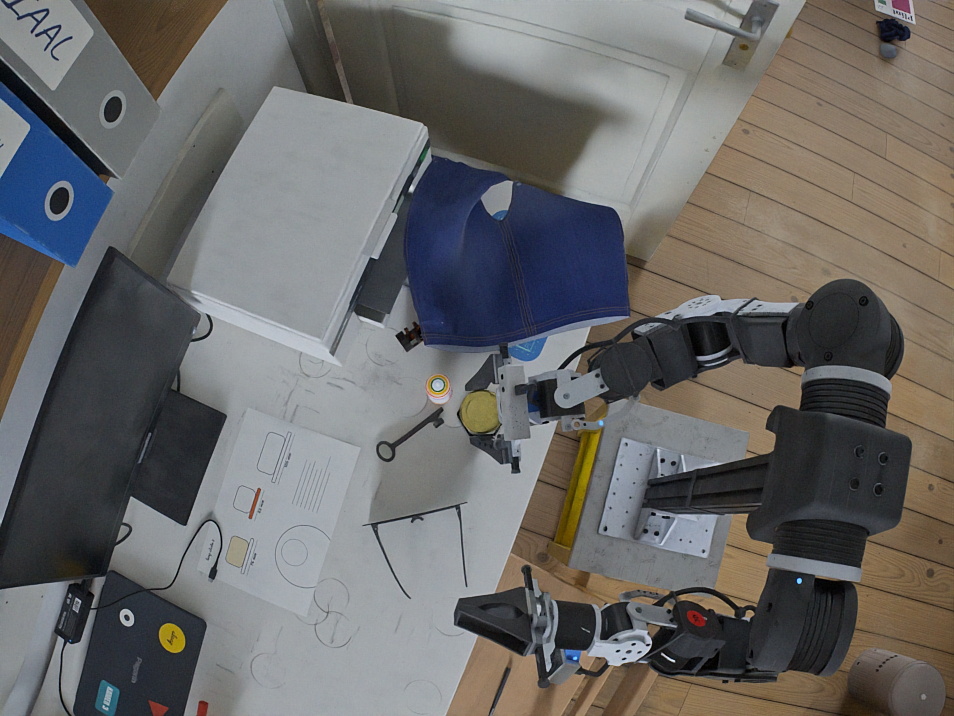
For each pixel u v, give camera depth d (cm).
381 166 95.7
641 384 74.3
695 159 130.5
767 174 196.1
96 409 73.7
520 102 133.6
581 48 111.0
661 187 146.2
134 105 44.6
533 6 102.4
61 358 64.3
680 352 76.1
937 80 211.1
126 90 42.7
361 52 130.5
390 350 104.5
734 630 68.5
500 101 135.6
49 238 40.6
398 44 125.3
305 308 90.1
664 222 161.4
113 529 85.0
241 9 92.4
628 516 123.2
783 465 58.9
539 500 171.1
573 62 115.0
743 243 189.8
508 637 64.1
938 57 214.4
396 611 94.5
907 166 199.4
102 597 91.8
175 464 98.2
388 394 102.8
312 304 90.3
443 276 103.4
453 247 104.3
